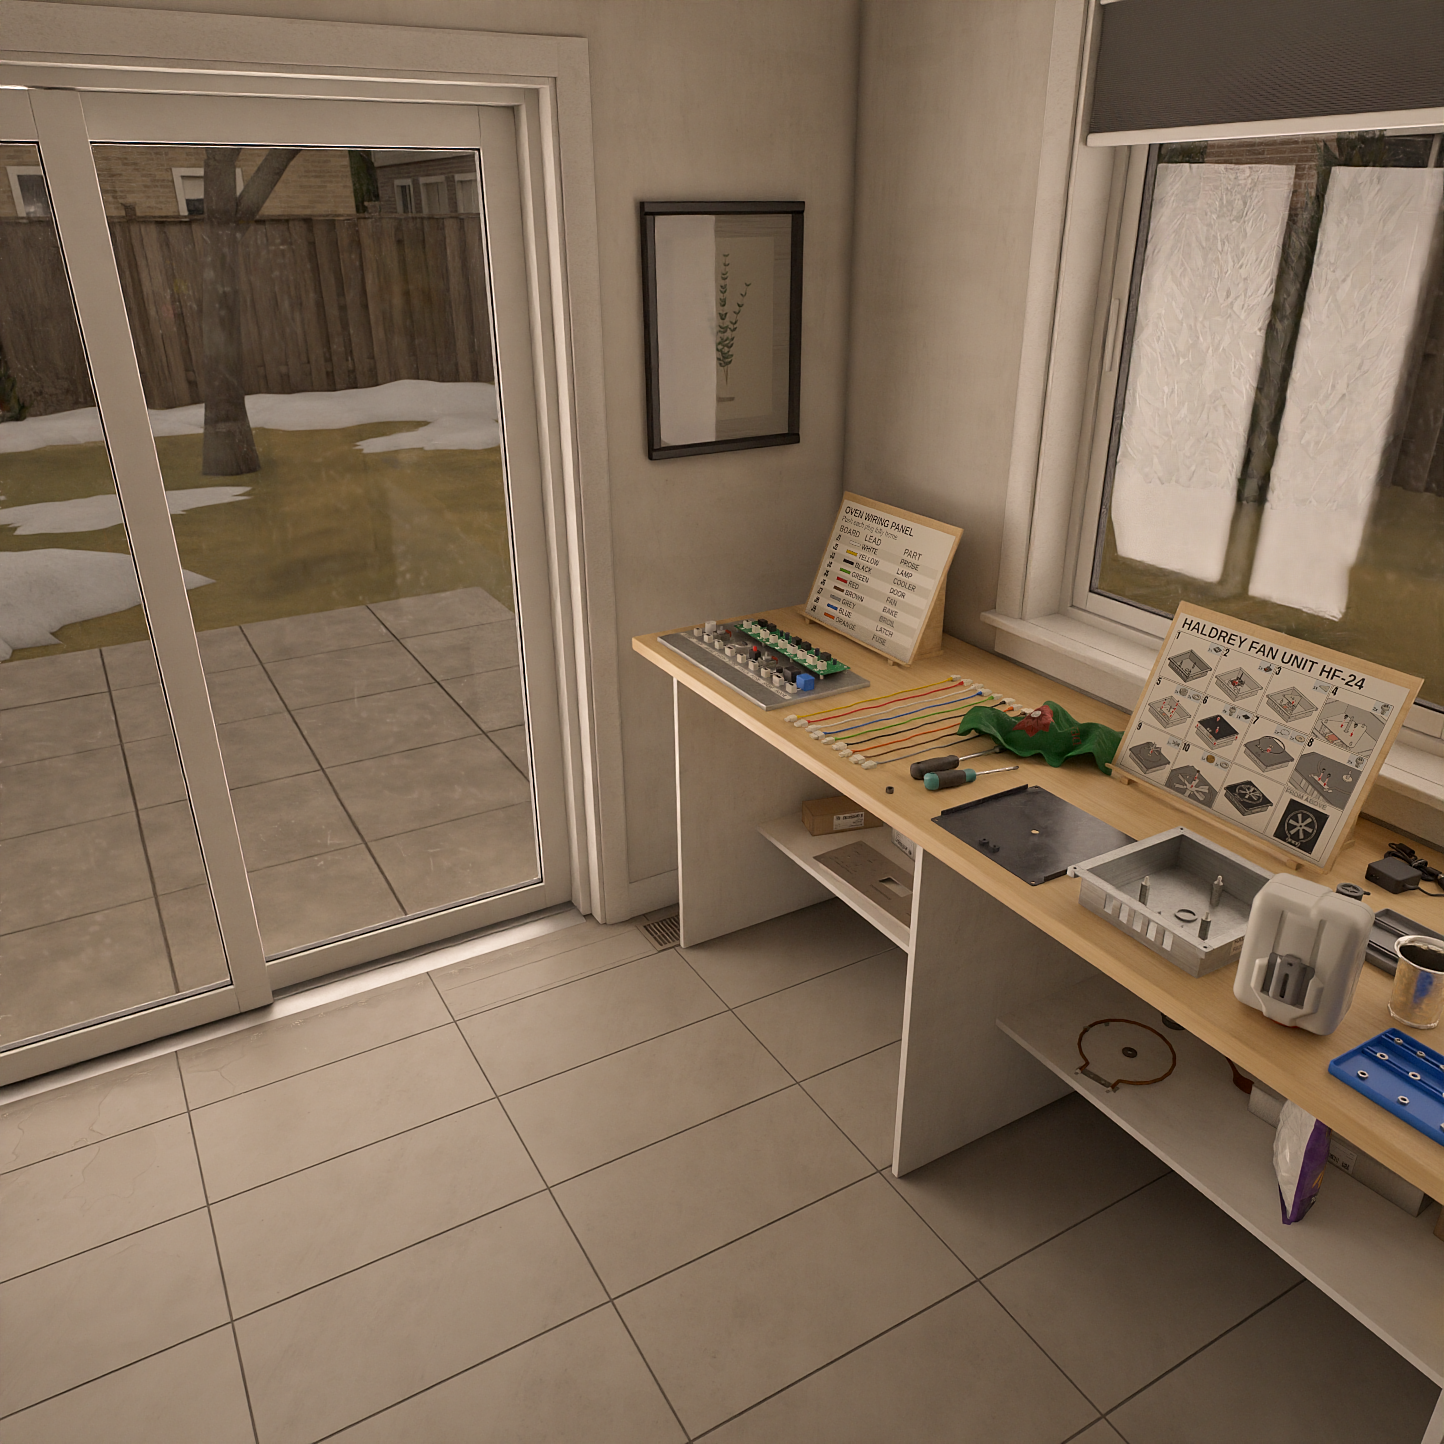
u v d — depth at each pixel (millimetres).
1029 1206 2270
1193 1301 2070
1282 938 1391
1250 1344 1991
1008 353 2423
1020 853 1840
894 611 2638
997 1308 2060
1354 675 1770
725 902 3086
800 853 2902
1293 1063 1388
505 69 2252
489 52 2224
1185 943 1544
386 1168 2372
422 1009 2844
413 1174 2356
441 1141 2439
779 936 3119
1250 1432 1848
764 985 2922
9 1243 2205
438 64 2189
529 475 2731
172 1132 2469
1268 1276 2117
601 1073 2628
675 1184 2327
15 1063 2573
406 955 3034
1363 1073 1361
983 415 2528
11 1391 1927
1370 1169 1888
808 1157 2391
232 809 2612
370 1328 2032
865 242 2749
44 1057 2601
